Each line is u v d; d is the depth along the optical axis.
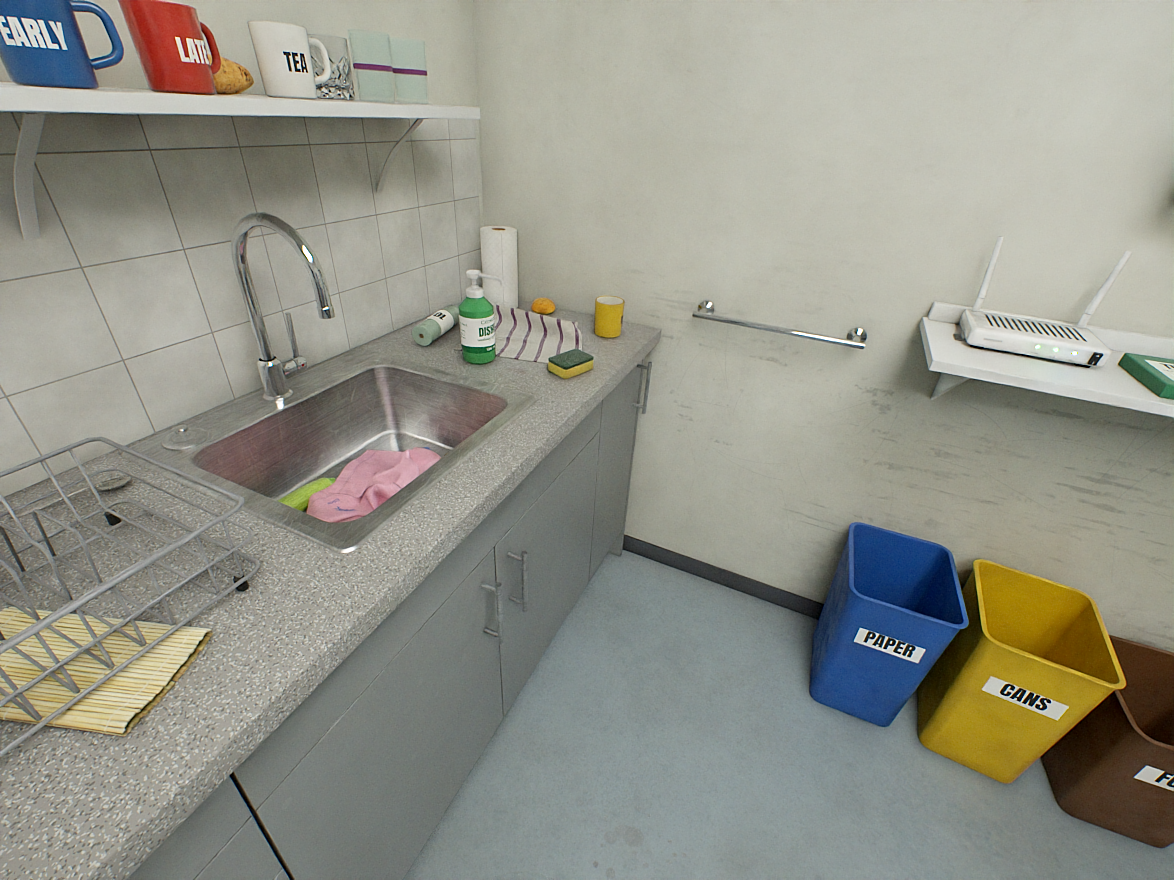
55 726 0.515
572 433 1.231
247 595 0.662
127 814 0.460
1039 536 1.401
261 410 1.035
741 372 1.536
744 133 1.262
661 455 1.788
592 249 1.555
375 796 0.864
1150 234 1.054
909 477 1.472
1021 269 1.162
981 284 1.204
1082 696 1.182
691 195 1.374
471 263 1.650
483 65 1.444
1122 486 1.270
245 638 0.610
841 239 1.278
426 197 1.403
